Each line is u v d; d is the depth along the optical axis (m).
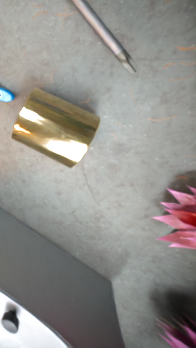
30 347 0.187
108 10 0.142
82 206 0.205
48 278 0.201
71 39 0.156
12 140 0.205
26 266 0.202
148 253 0.200
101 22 0.133
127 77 0.153
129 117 0.162
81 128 0.141
